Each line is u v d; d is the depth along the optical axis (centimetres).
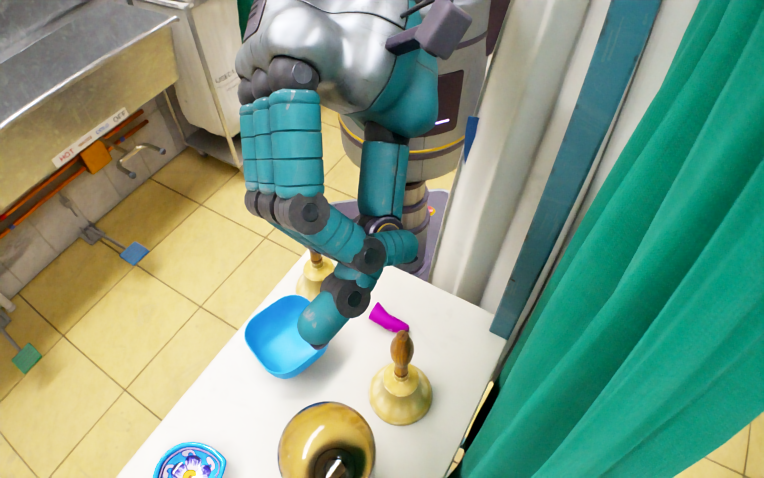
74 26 150.1
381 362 58.3
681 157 14.7
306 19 24.0
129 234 201.5
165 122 220.2
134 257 174.0
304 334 32.6
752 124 9.3
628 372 12.8
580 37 35.8
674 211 12.0
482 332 60.9
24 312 175.4
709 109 13.1
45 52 144.5
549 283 39.1
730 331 10.2
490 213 54.1
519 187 51.1
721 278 9.3
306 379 57.0
